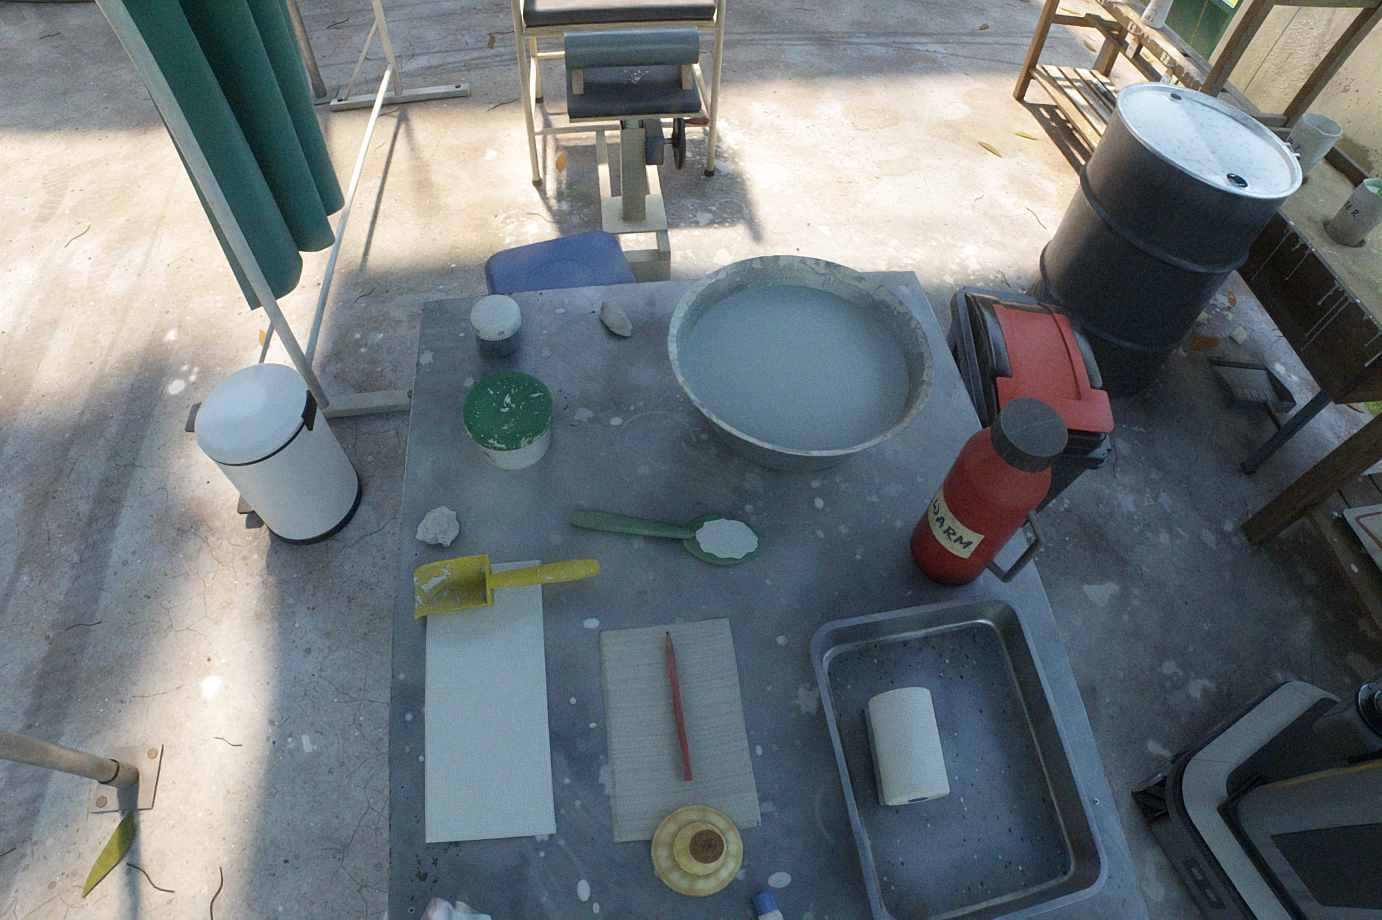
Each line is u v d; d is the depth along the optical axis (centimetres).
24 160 243.8
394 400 182.5
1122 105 153.0
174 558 158.2
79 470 169.5
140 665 143.6
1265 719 127.1
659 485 85.2
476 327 90.2
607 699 71.2
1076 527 175.9
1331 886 97.9
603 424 89.5
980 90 293.3
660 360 95.4
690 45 156.1
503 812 64.7
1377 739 95.1
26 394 182.1
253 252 145.5
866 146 260.2
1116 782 141.5
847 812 66.5
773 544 81.8
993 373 134.9
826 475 87.1
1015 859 64.0
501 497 83.1
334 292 207.1
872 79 290.1
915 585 79.9
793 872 63.3
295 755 136.8
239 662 146.2
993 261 228.8
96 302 202.8
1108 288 173.2
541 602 76.4
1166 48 217.2
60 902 118.0
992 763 69.2
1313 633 161.7
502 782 66.2
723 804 66.3
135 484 168.3
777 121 265.8
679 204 234.4
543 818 64.6
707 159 238.5
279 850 126.5
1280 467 190.2
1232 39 176.3
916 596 79.2
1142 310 171.6
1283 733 122.8
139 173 240.1
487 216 227.6
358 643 151.0
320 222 162.3
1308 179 180.5
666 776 67.5
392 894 60.0
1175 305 167.8
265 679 144.8
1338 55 180.7
